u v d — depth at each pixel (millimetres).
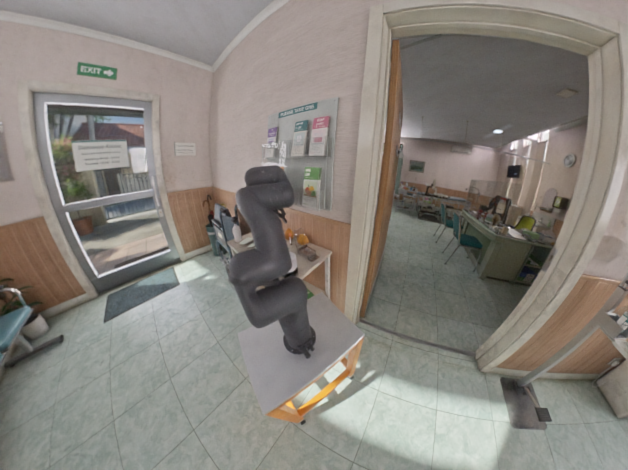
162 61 579
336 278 890
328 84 604
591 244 245
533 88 993
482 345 703
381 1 365
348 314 939
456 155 5119
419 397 521
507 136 2732
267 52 703
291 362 332
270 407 197
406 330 1016
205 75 1046
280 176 436
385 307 1264
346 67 543
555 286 363
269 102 796
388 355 814
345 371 582
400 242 2666
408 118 3443
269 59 711
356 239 740
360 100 567
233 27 640
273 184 385
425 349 837
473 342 821
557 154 1766
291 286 327
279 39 636
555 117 1220
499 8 198
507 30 262
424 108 2684
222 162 1303
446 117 2859
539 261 1250
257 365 294
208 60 925
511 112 1726
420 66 1434
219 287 1142
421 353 810
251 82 835
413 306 1271
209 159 1481
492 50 808
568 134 1413
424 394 533
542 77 770
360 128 590
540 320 387
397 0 332
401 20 403
